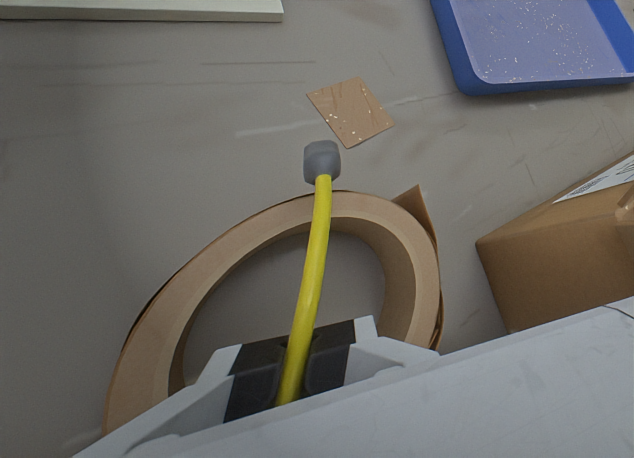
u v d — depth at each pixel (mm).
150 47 173
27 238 121
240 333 139
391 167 213
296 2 235
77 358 115
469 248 215
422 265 153
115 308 125
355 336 83
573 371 58
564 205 208
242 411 68
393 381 55
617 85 452
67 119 142
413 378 55
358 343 80
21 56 144
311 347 79
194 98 172
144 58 169
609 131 382
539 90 345
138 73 164
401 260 160
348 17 254
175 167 154
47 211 127
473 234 222
